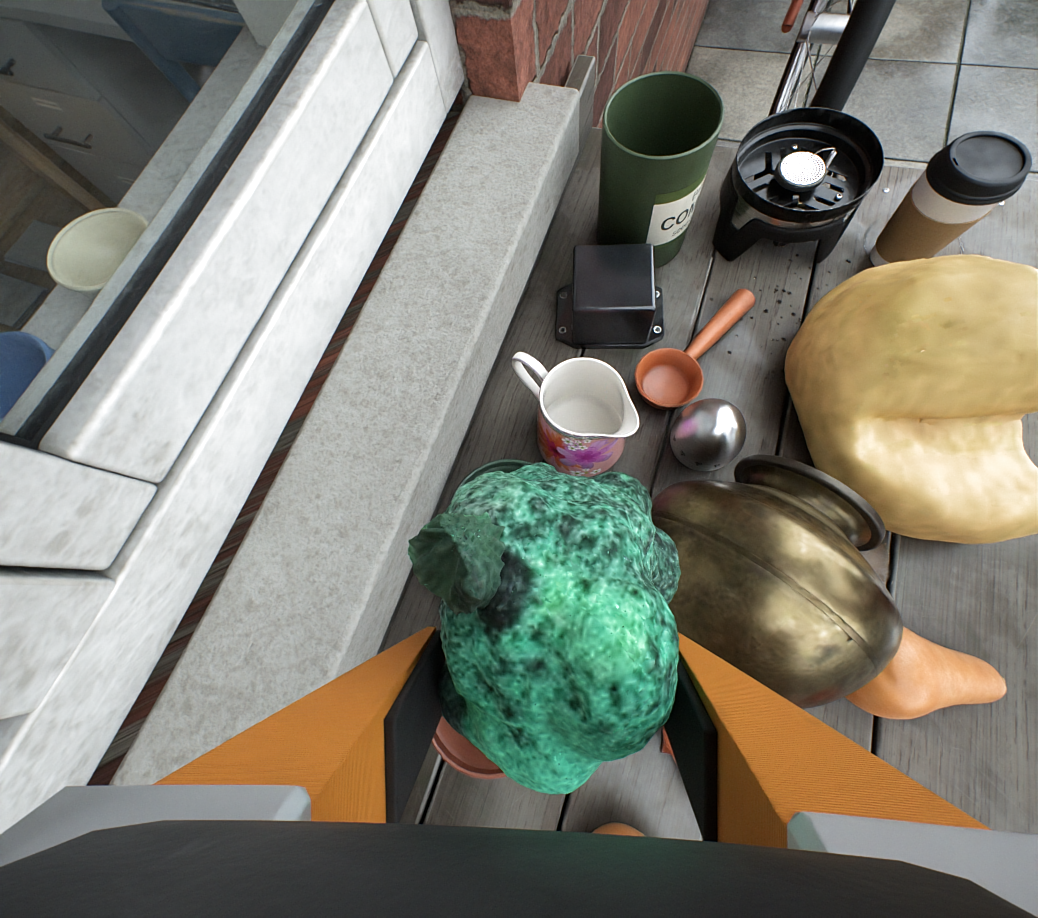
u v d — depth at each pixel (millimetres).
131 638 258
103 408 215
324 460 325
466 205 387
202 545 283
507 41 378
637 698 71
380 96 326
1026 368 300
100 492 223
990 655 361
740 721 69
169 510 255
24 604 207
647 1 812
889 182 506
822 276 479
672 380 453
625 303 417
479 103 424
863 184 435
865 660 243
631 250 435
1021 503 322
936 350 310
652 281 422
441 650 103
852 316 349
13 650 209
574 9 488
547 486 104
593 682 71
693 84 401
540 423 388
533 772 81
